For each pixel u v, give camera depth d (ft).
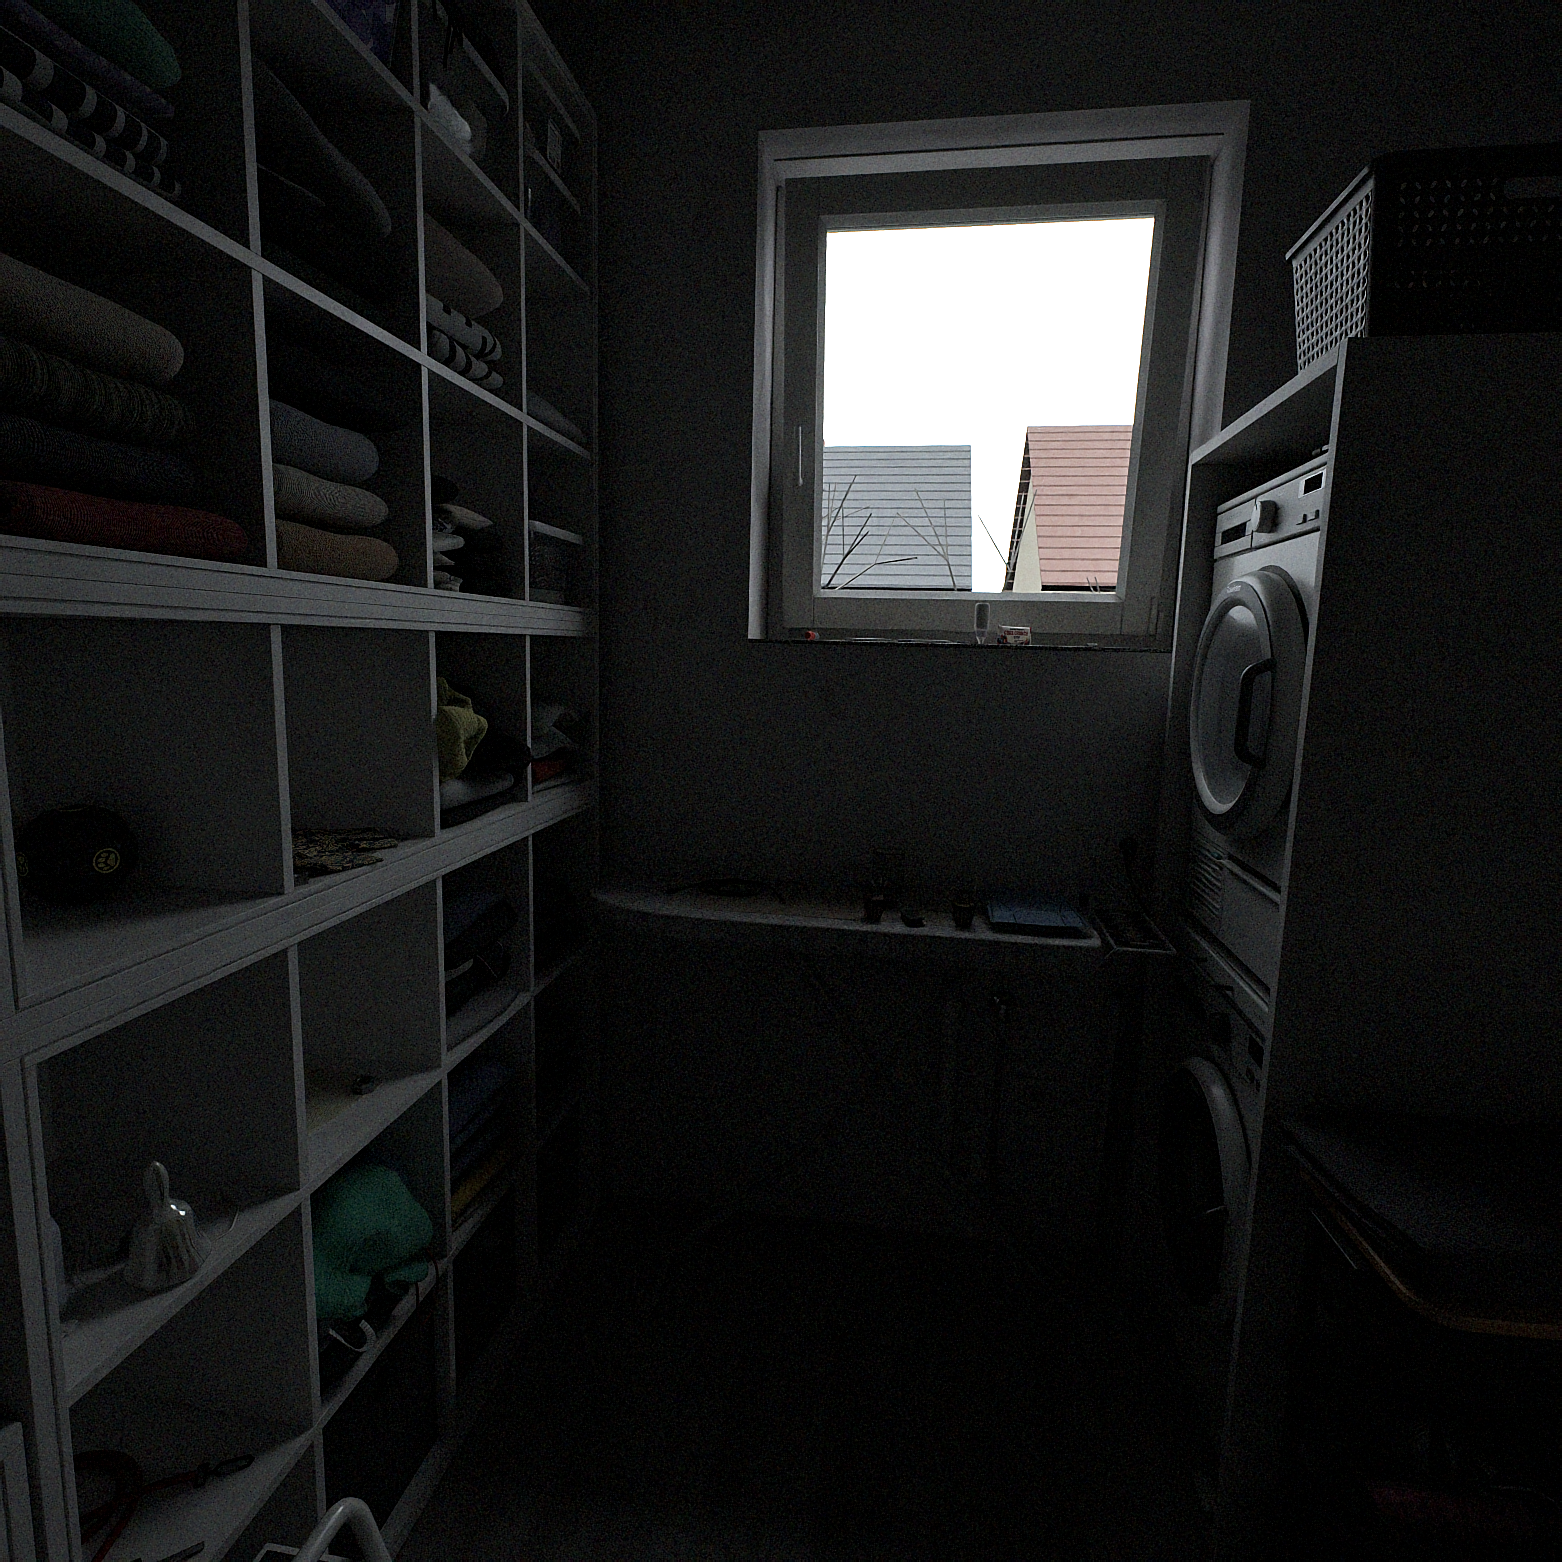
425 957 4.859
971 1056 7.133
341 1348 4.265
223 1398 4.037
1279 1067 4.246
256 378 3.358
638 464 6.918
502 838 5.476
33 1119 2.604
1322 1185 3.764
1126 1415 5.668
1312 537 4.444
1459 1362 3.171
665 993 7.477
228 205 3.284
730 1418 5.571
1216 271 6.513
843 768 6.984
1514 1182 3.564
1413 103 5.807
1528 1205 3.399
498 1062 5.896
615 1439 5.403
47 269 3.369
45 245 3.158
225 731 3.579
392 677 4.668
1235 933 5.246
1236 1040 5.178
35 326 2.656
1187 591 6.113
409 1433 4.927
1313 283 4.465
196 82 3.241
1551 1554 3.572
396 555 4.388
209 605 3.154
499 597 5.291
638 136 6.592
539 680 6.947
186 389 3.408
